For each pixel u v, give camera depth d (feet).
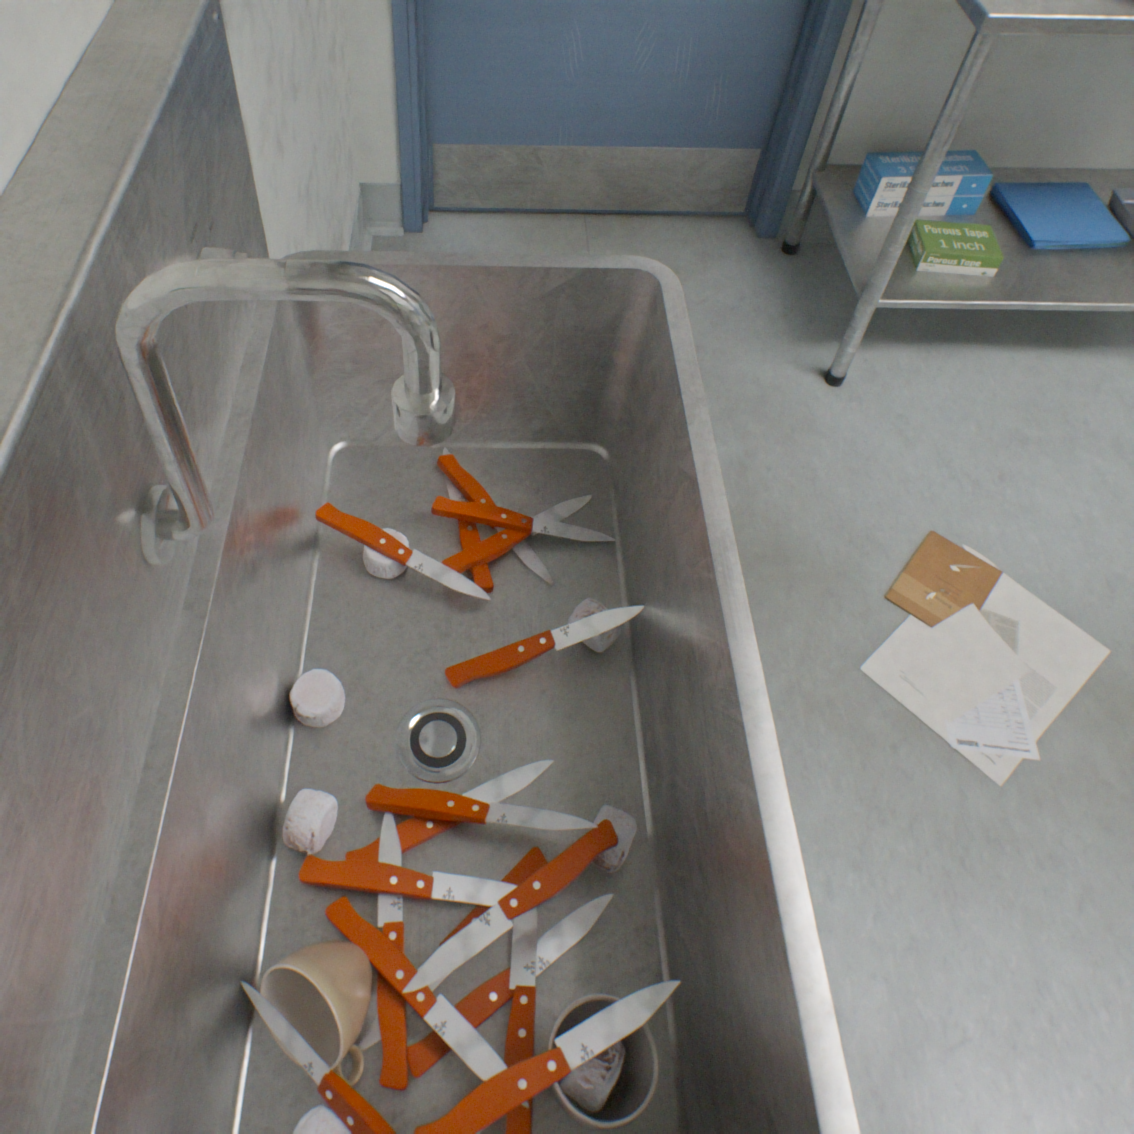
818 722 5.346
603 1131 2.416
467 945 2.572
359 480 3.806
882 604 5.864
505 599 3.451
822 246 8.246
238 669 2.604
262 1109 2.434
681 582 2.781
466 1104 2.168
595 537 3.594
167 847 2.058
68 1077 1.727
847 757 5.214
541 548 3.602
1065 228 6.952
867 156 7.078
